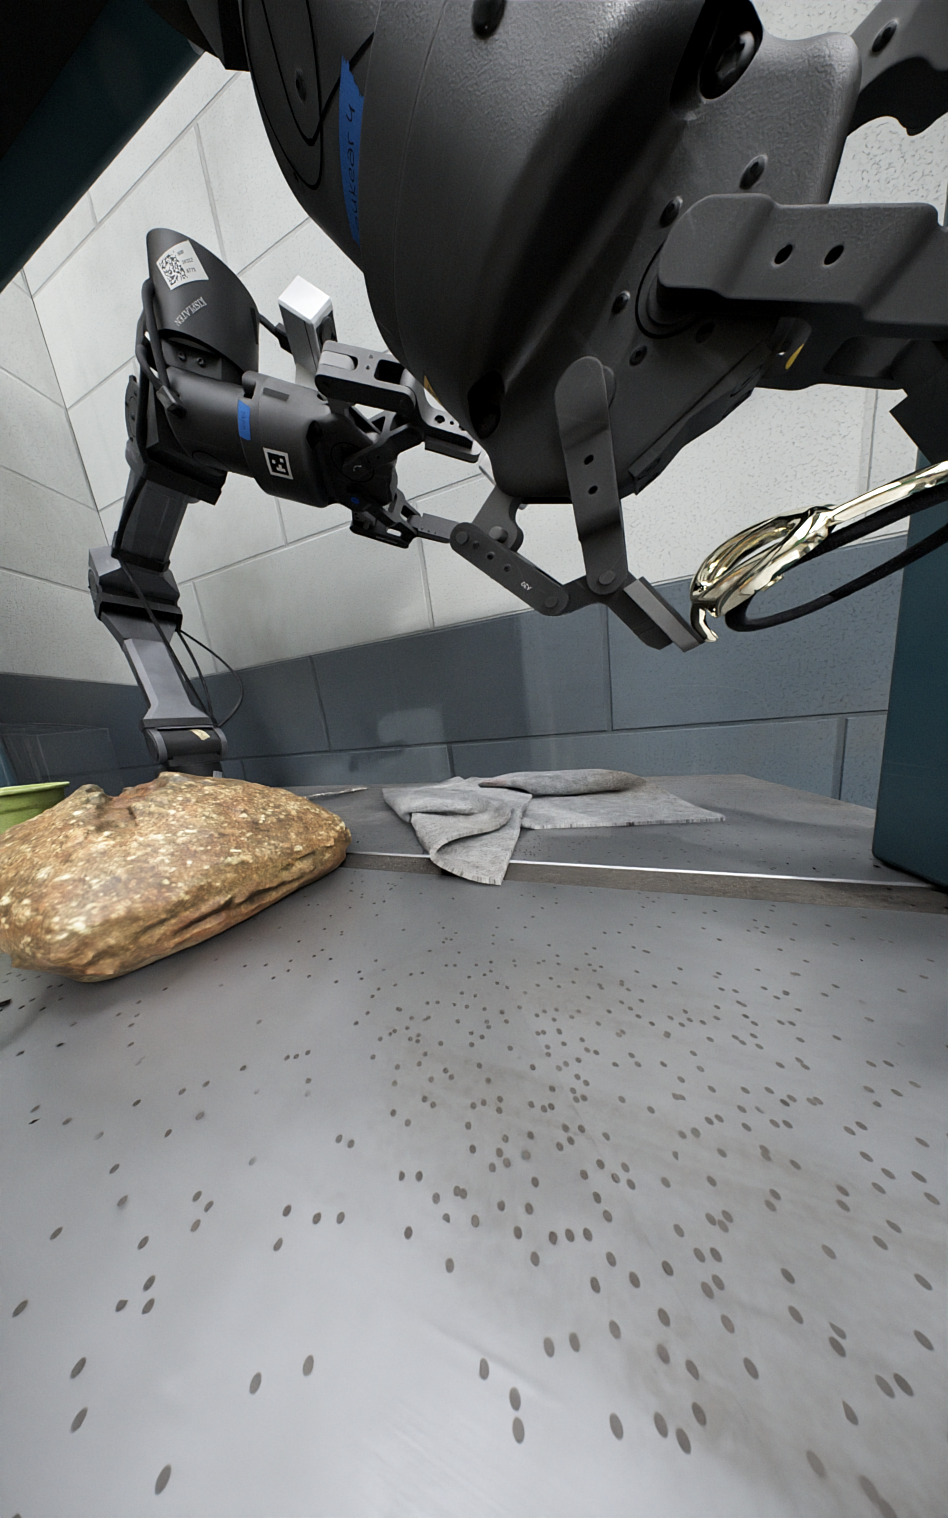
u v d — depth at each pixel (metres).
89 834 0.126
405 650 0.486
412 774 0.530
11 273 0.239
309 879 0.171
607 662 0.403
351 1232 0.052
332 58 0.068
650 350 0.079
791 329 0.081
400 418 0.211
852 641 0.328
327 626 0.519
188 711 0.458
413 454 0.422
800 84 0.057
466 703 0.473
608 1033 0.081
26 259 0.234
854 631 0.326
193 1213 0.055
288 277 0.422
